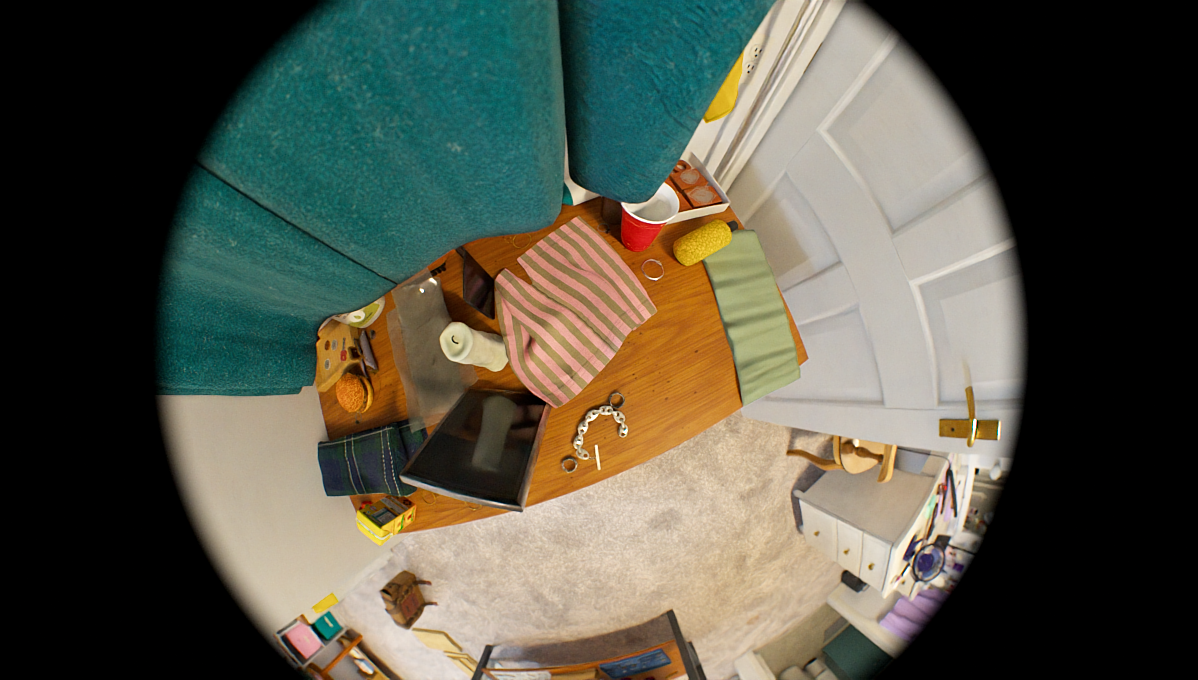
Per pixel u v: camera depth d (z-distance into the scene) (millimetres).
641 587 940
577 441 338
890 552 279
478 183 133
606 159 162
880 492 521
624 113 116
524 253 383
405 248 161
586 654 836
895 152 136
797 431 1052
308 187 65
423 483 182
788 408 716
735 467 1037
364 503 302
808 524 817
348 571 217
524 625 886
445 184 128
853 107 160
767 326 362
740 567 936
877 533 380
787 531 958
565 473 338
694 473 1039
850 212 297
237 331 82
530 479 215
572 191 358
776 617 821
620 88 99
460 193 140
